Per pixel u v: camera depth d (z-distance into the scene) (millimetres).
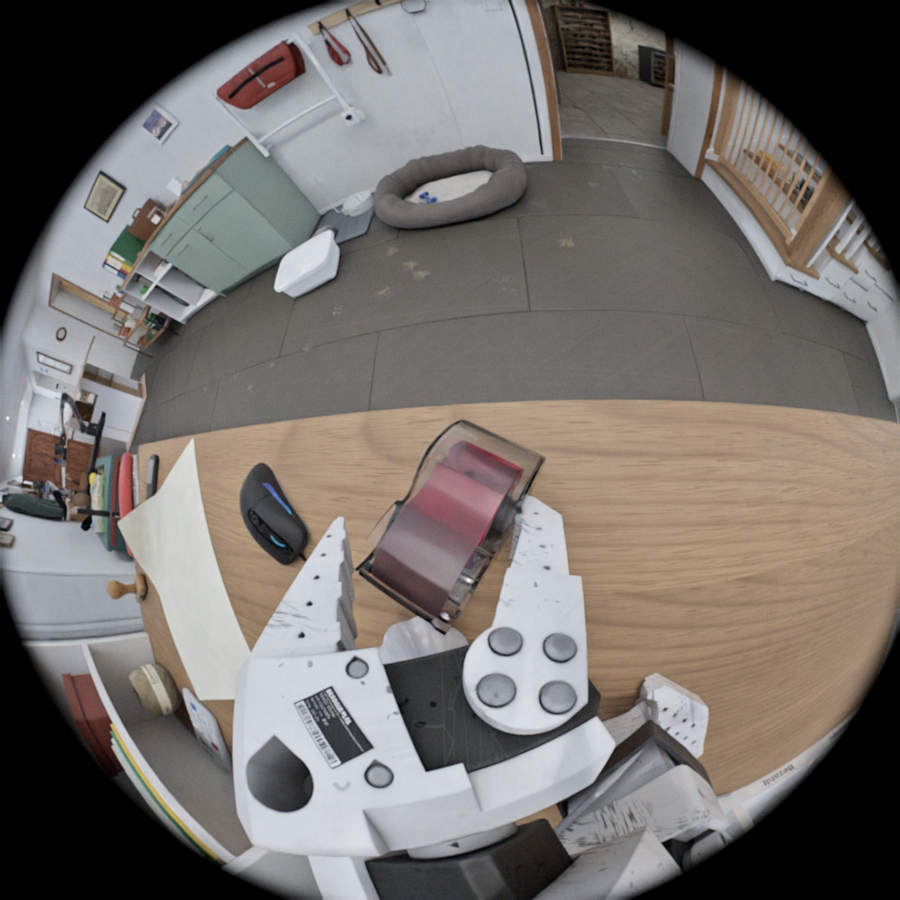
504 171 893
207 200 772
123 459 220
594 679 123
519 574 61
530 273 996
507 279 1015
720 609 109
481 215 1075
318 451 190
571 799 56
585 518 141
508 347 968
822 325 568
